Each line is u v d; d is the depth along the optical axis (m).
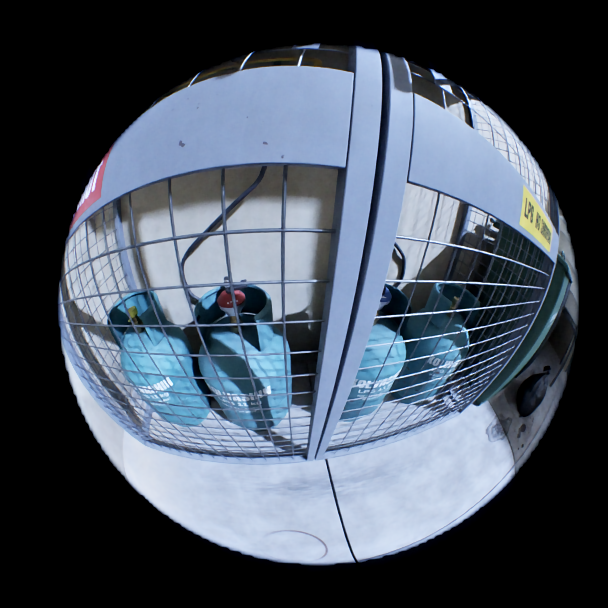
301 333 0.937
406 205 0.669
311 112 0.100
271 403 0.570
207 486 0.450
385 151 0.126
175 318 0.762
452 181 0.144
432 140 0.119
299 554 0.229
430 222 0.722
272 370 0.524
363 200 0.148
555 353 1.024
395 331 0.604
